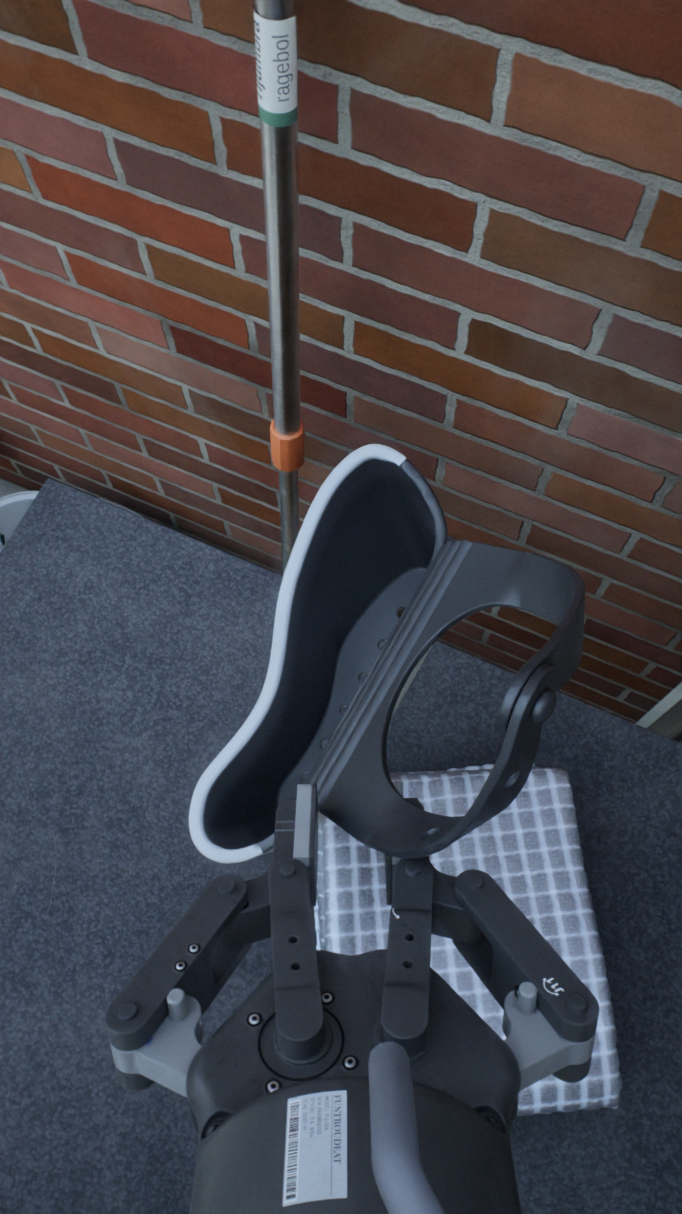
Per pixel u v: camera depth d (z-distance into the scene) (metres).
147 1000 0.257
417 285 0.808
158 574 0.638
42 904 0.562
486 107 0.624
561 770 0.532
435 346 0.872
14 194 0.947
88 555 0.643
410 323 0.858
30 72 0.781
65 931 0.557
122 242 0.940
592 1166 0.512
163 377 1.157
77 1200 0.509
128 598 0.632
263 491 1.333
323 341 0.942
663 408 0.812
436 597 0.356
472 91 0.617
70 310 1.109
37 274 1.068
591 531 1.045
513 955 0.268
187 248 0.902
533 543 1.127
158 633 0.623
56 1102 0.525
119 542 0.646
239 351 1.027
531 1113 0.472
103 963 0.551
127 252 0.952
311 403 1.060
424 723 0.600
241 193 0.801
